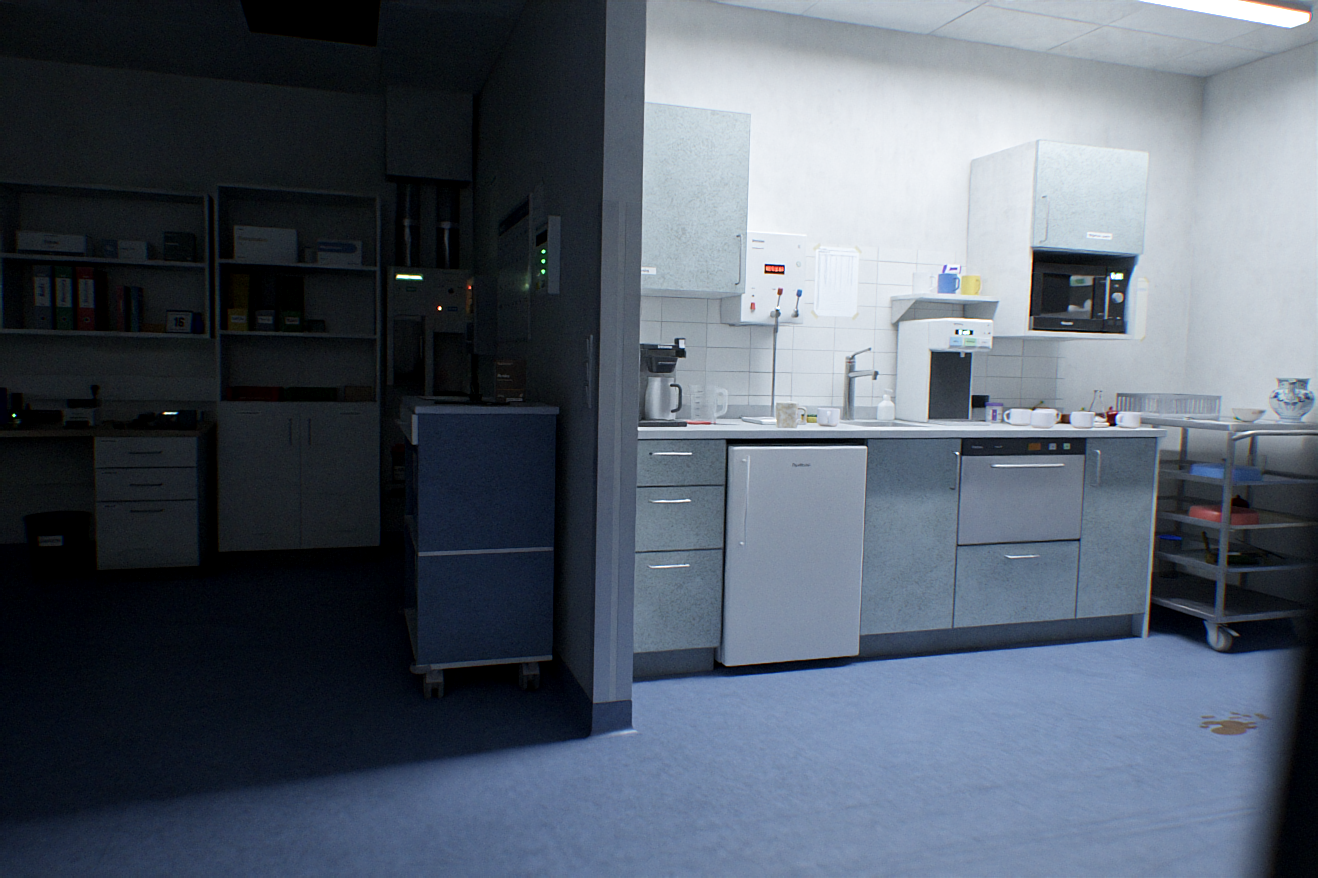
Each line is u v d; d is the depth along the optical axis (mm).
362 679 3280
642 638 3299
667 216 3477
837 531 3479
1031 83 4311
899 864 2145
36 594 4300
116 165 4934
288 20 4108
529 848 2177
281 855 2121
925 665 3582
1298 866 146
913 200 4169
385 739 2774
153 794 2397
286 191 4819
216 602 4237
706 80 3824
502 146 4469
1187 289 4697
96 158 4903
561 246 3242
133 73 4924
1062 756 2767
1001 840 2266
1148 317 4634
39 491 4946
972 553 3707
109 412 4999
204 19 4140
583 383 2906
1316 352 4092
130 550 4484
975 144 4245
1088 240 3948
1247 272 4405
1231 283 4485
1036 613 3829
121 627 3823
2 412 4599
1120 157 3964
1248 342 4401
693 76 3805
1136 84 4497
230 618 3989
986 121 4253
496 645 3070
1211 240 4588
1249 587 4398
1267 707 3216
